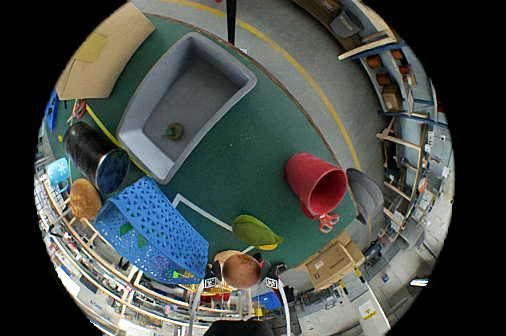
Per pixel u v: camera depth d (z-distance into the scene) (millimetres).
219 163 222
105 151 120
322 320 1963
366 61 470
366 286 711
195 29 106
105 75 76
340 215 323
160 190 229
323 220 302
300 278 2400
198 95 169
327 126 921
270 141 214
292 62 678
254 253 346
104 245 1521
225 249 326
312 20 414
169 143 196
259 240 231
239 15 435
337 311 1883
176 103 169
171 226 212
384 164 1155
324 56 625
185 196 244
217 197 250
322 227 333
